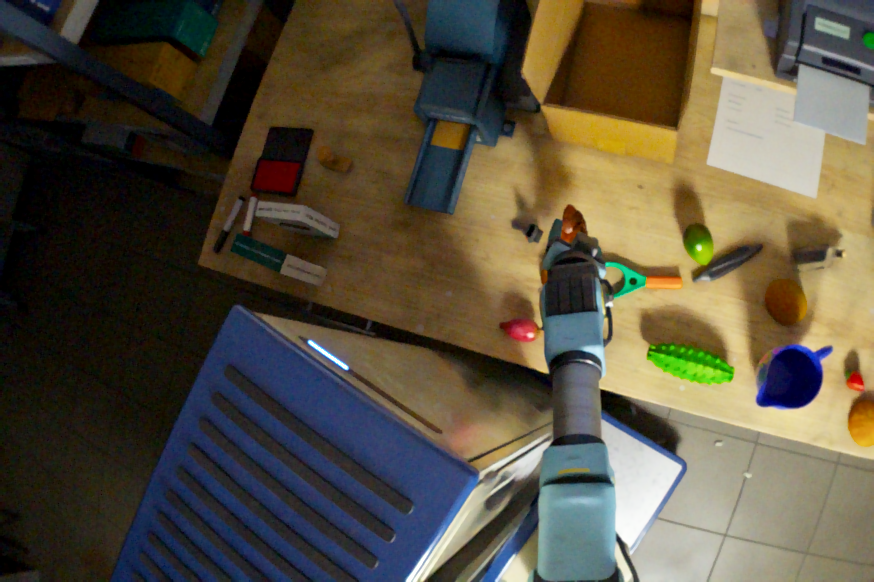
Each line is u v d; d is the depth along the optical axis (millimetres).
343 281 1136
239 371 502
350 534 451
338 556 451
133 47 1151
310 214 1046
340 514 456
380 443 456
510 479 652
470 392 789
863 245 870
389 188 1138
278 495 472
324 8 1261
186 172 2256
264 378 493
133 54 1146
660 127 862
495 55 963
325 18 1255
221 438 496
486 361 1329
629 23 1048
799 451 1597
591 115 898
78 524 2355
